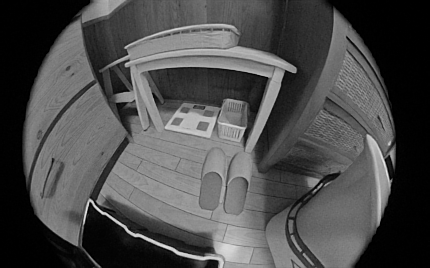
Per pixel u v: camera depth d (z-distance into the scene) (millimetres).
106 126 366
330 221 81
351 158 206
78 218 189
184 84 722
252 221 354
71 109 172
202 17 324
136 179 457
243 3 209
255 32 334
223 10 271
